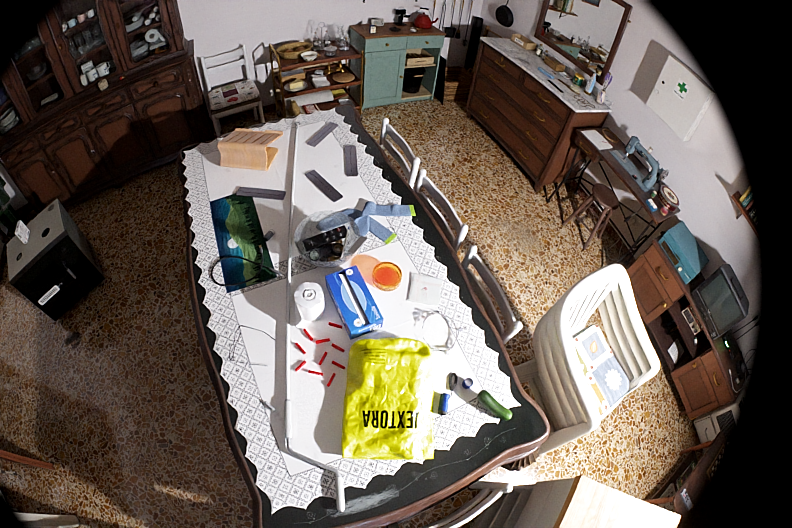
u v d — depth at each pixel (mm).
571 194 2797
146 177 2820
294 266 1402
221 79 2765
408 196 1600
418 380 1114
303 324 1280
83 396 1825
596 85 2103
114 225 2540
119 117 2204
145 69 2046
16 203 2554
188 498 1588
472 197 2702
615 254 2474
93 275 2124
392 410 1084
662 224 1983
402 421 1062
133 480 1598
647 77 1599
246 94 2606
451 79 3484
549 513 915
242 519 1556
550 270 2373
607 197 2187
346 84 2763
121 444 1702
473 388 1165
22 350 1934
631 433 1735
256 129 1855
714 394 1371
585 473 1641
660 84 1435
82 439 1678
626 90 1844
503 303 1368
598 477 1615
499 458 1038
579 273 2367
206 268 1391
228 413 1109
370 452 1028
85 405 1796
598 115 2094
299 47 2552
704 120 1288
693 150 1482
